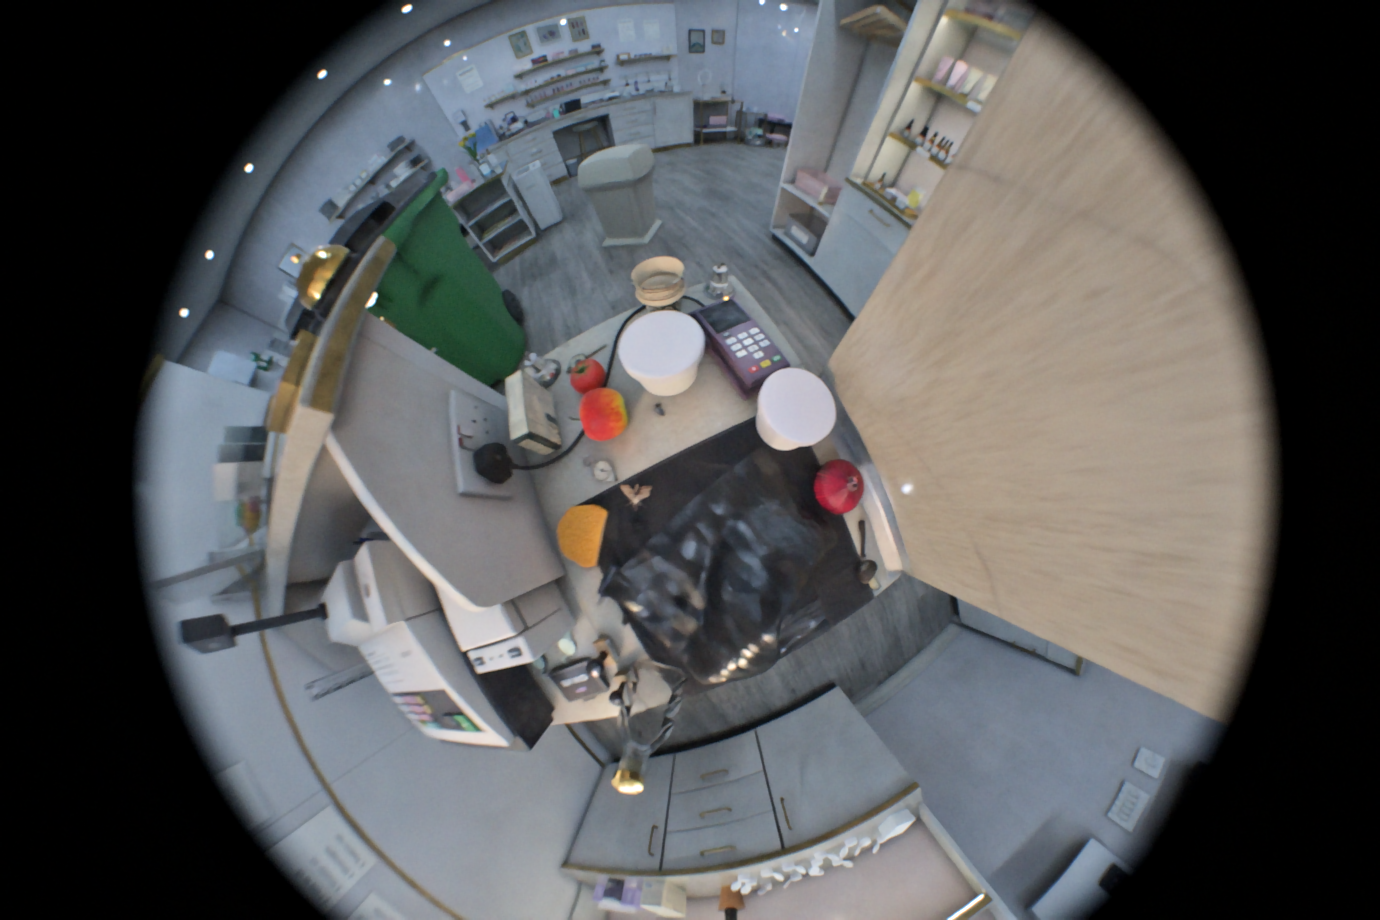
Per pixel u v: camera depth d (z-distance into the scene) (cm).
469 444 20.7
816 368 117.7
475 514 19.7
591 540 31.4
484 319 77.9
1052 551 6.8
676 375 28.2
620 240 126.1
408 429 12.9
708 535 32.6
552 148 104.2
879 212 56.2
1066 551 5.6
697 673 28.4
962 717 46.1
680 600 31.2
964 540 17.0
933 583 24.1
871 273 84.3
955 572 19.2
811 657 100.7
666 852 28.9
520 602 22.6
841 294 111.6
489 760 36.5
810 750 61.5
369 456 8.4
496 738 16.3
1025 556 9.4
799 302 123.4
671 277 29.9
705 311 32.4
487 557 19.1
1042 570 7.7
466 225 77.7
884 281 13.6
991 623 68.1
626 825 41.4
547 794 42.8
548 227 137.8
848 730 62.2
